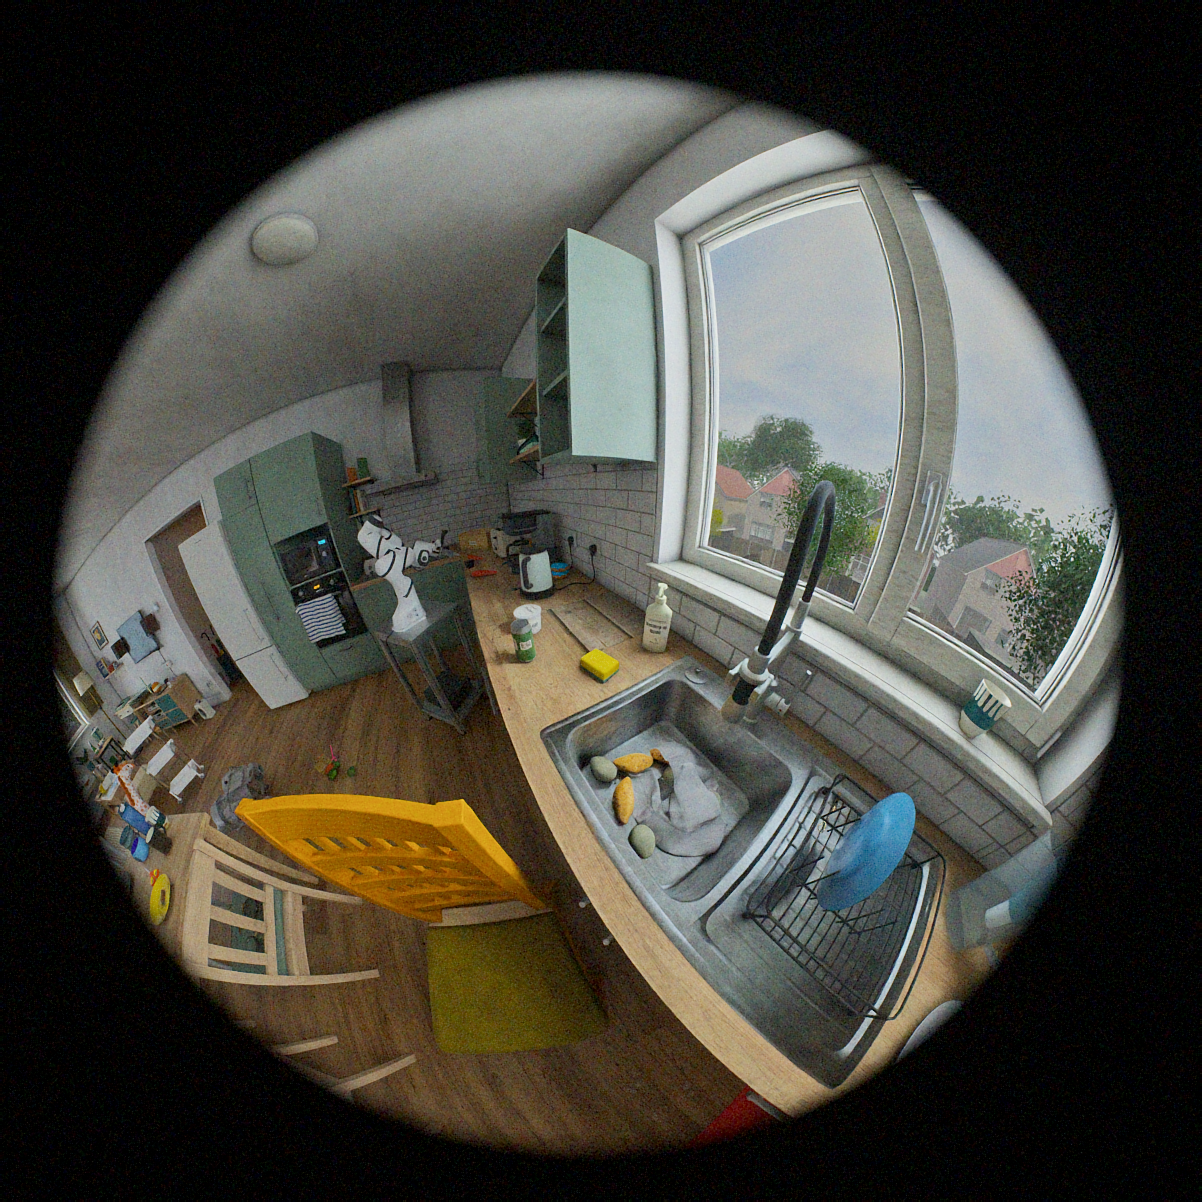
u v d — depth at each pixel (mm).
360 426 1238
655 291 339
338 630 1392
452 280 453
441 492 1959
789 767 351
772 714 478
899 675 257
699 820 384
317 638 1279
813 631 422
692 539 776
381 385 1152
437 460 1799
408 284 367
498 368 1606
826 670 379
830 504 216
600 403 482
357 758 1067
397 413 1251
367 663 1693
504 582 1245
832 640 387
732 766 492
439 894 291
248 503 624
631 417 539
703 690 574
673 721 676
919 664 232
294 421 813
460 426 1750
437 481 1848
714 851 337
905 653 264
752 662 261
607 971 344
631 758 549
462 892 307
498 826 907
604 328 373
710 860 315
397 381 1104
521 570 1018
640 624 859
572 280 266
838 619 413
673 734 655
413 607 1091
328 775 889
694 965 107
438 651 1548
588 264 245
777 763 379
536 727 503
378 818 178
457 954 222
